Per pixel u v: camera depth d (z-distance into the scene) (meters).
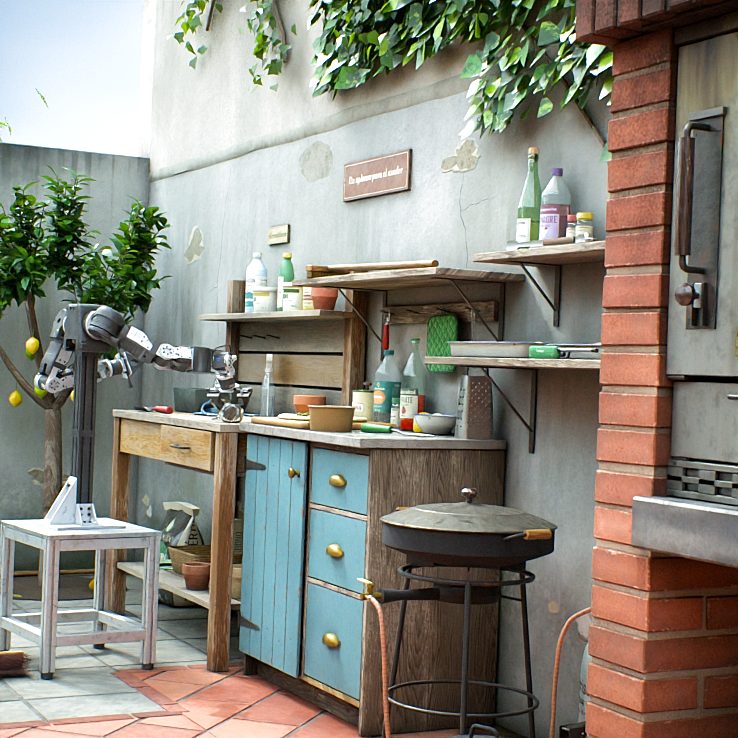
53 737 4.005
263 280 5.824
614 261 2.537
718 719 2.499
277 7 5.994
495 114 4.329
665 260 2.427
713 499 2.331
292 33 5.872
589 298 4.021
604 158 3.800
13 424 7.107
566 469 4.088
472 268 4.577
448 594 3.728
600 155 4.000
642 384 2.457
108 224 7.314
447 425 4.488
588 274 4.029
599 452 2.555
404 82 5.014
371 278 4.514
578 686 4.000
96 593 5.280
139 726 4.164
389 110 5.105
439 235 4.769
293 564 4.542
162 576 5.606
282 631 4.597
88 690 4.594
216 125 6.589
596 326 3.987
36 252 6.232
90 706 4.383
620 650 2.481
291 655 4.531
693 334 2.366
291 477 4.516
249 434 4.896
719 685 2.497
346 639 4.245
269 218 6.022
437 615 4.253
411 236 4.937
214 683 4.781
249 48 6.271
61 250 6.442
